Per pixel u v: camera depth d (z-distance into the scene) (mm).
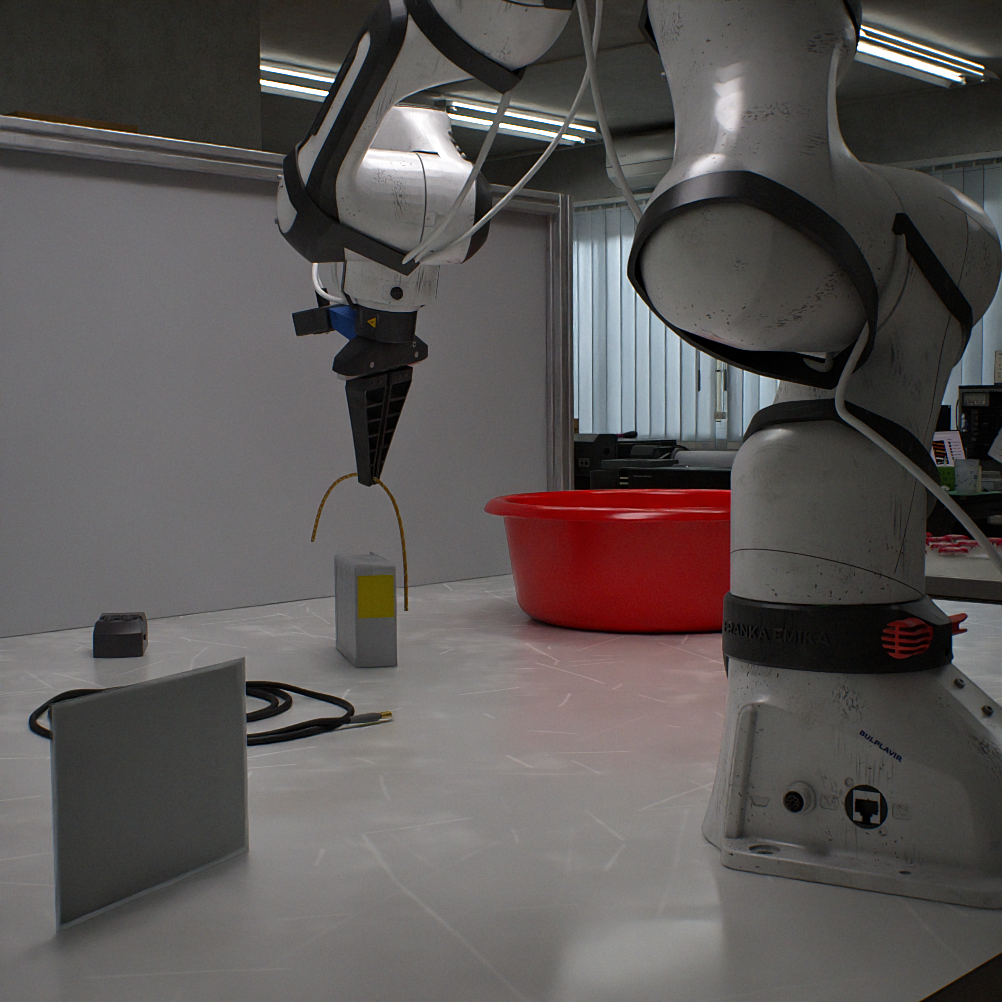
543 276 2348
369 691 1377
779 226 786
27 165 1714
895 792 816
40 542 1745
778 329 820
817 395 902
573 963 703
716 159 804
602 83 7992
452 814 961
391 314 1451
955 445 6988
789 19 860
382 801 994
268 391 1974
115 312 1805
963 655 1542
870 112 8400
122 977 689
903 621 823
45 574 1751
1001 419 7272
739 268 788
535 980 682
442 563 2215
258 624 1806
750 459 879
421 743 1164
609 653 1576
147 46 4540
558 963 703
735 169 795
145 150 1798
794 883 816
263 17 6565
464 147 9947
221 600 1933
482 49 1166
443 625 1786
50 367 1746
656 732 1195
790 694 852
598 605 1699
